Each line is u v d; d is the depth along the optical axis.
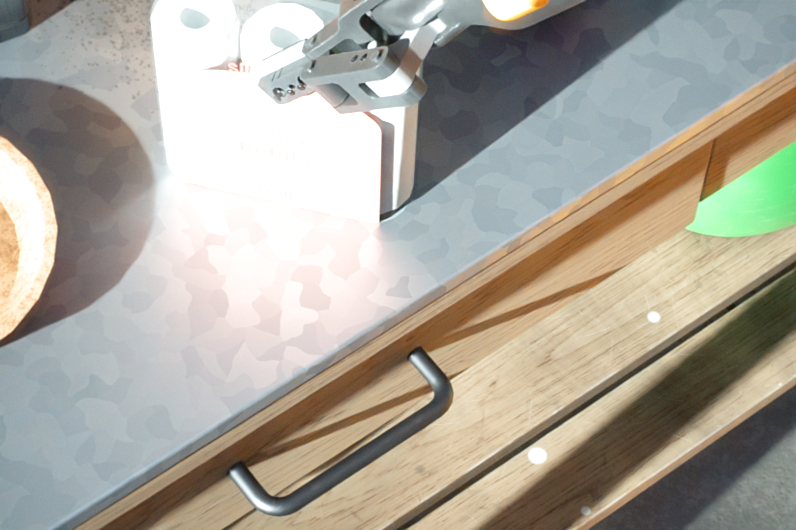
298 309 1.037
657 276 1.771
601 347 1.733
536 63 1.119
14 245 1.045
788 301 1.761
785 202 1.760
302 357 1.023
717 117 1.112
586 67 1.119
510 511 1.654
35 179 1.047
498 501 1.658
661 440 1.690
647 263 1.777
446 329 1.132
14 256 1.042
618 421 1.698
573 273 1.184
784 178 1.731
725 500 1.908
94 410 1.005
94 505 0.982
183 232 1.059
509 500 1.659
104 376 1.015
